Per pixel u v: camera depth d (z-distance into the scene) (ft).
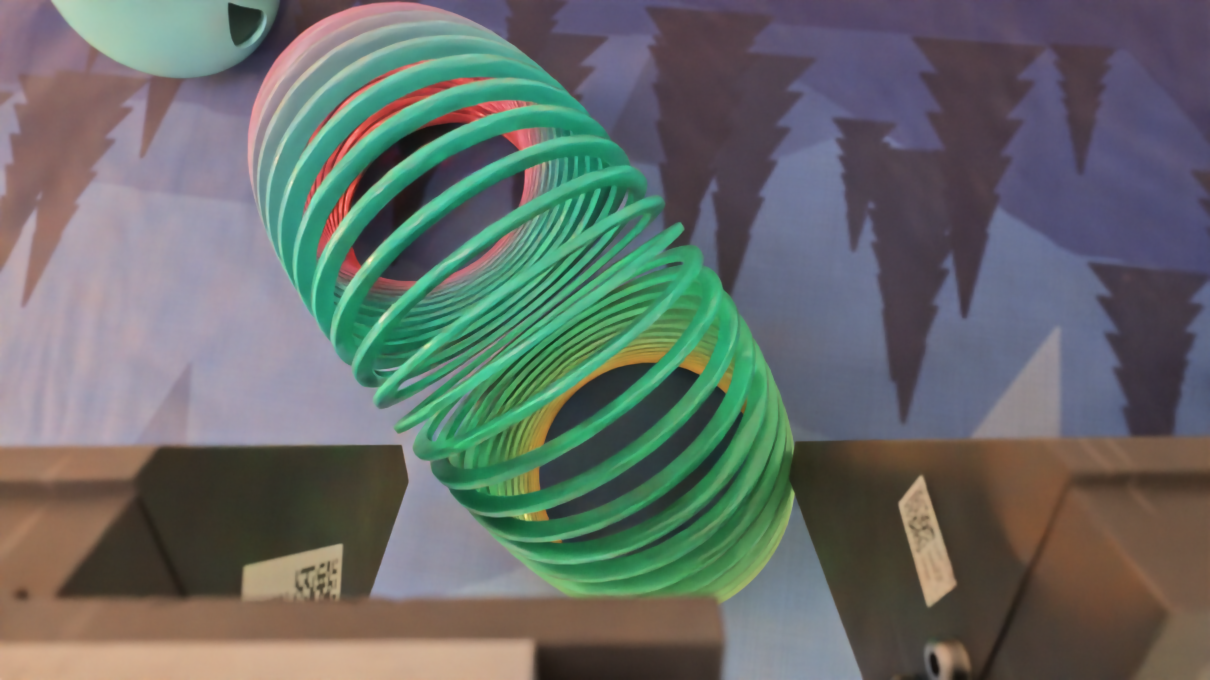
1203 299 0.692
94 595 0.204
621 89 0.807
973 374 0.698
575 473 0.714
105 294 0.813
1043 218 0.726
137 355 0.792
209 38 0.738
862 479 0.388
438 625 0.166
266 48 0.868
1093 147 0.737
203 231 0.819
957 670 0.277
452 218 0.791
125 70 0.881
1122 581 0.197
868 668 0.382
